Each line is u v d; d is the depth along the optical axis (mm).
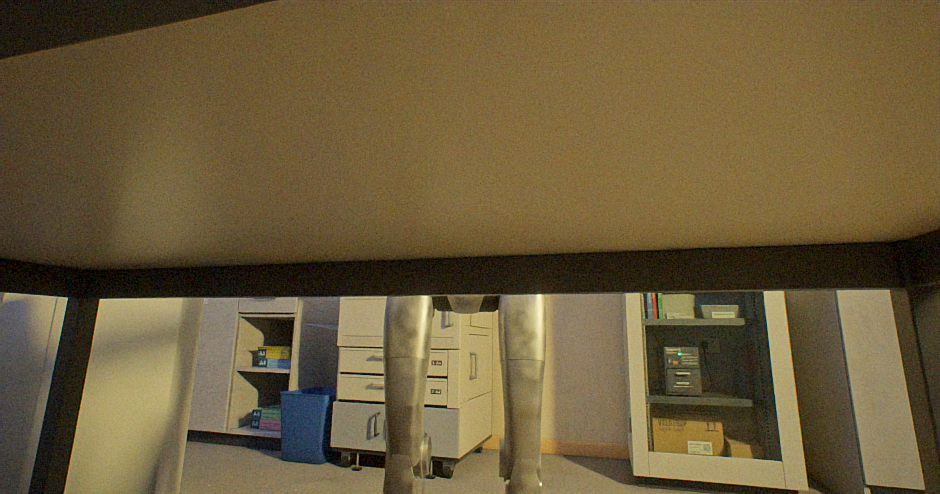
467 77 245
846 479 1812
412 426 893
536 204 466
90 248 743
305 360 2613
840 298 1812
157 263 884
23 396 1115
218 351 2640
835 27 201
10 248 756
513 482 880
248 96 267
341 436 2156
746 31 205
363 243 666
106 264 909
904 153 330
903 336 588
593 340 2601
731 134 304
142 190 442
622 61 228
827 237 584
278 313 2714
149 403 1205
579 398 2560
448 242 650
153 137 324
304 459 2228
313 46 220
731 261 646
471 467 2218
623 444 2447
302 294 828
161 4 107
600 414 2514
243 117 292
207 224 571
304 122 298
